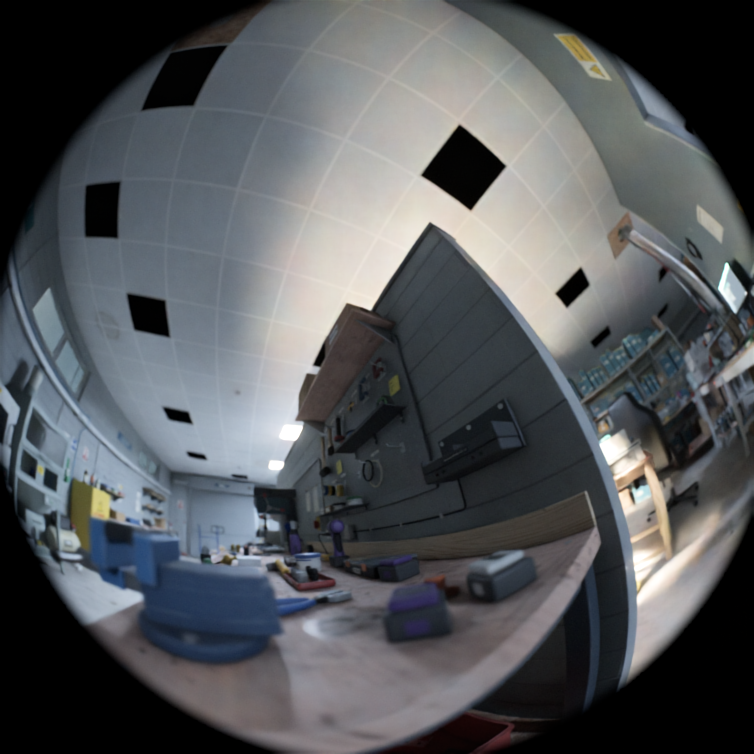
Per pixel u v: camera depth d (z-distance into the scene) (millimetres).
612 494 296
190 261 1483
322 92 749
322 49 426
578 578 171
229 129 775
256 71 448
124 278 1261
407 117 992
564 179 1331
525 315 2872
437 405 761
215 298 1860
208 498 6052
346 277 2052
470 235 1871
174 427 3532
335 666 98
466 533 525
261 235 1541
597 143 840
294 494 2178
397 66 623
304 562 628
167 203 1004
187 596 107
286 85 632
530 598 157
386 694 56
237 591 143
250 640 105
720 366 516
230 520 6049
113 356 1846
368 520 982
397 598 181
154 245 1210
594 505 297
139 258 1215
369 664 102
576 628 149
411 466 787
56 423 815
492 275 2275
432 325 852
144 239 1117
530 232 1856
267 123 845
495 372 590
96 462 1688
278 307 2148
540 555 289
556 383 437
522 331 533
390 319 1132
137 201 829
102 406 2037
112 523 96
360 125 1015
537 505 407
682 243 734
